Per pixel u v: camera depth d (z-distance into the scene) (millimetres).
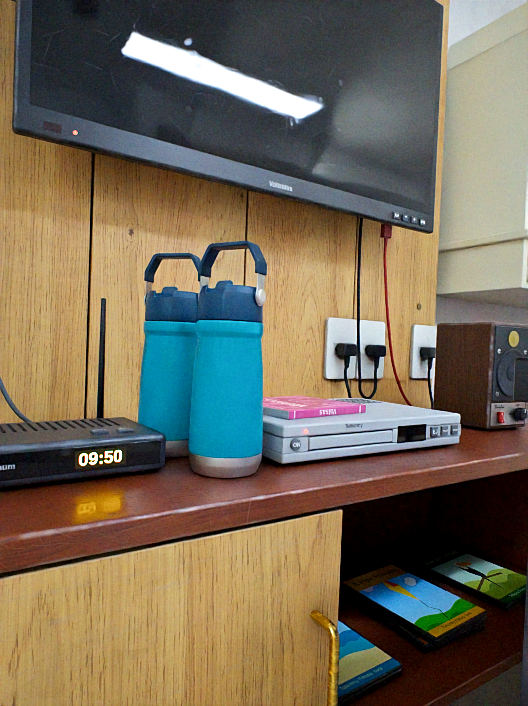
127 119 611
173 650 384
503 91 1003
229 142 691
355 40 812
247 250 828
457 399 867
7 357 636
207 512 391
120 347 716
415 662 674
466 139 1073
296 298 889
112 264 705
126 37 606
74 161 671
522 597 844
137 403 733
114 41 599
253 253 474
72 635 341
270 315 859
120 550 364
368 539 1050
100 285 697
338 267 941
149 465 469
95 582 349
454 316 1201
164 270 749
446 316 1184
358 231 966
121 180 707
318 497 455
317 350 921
